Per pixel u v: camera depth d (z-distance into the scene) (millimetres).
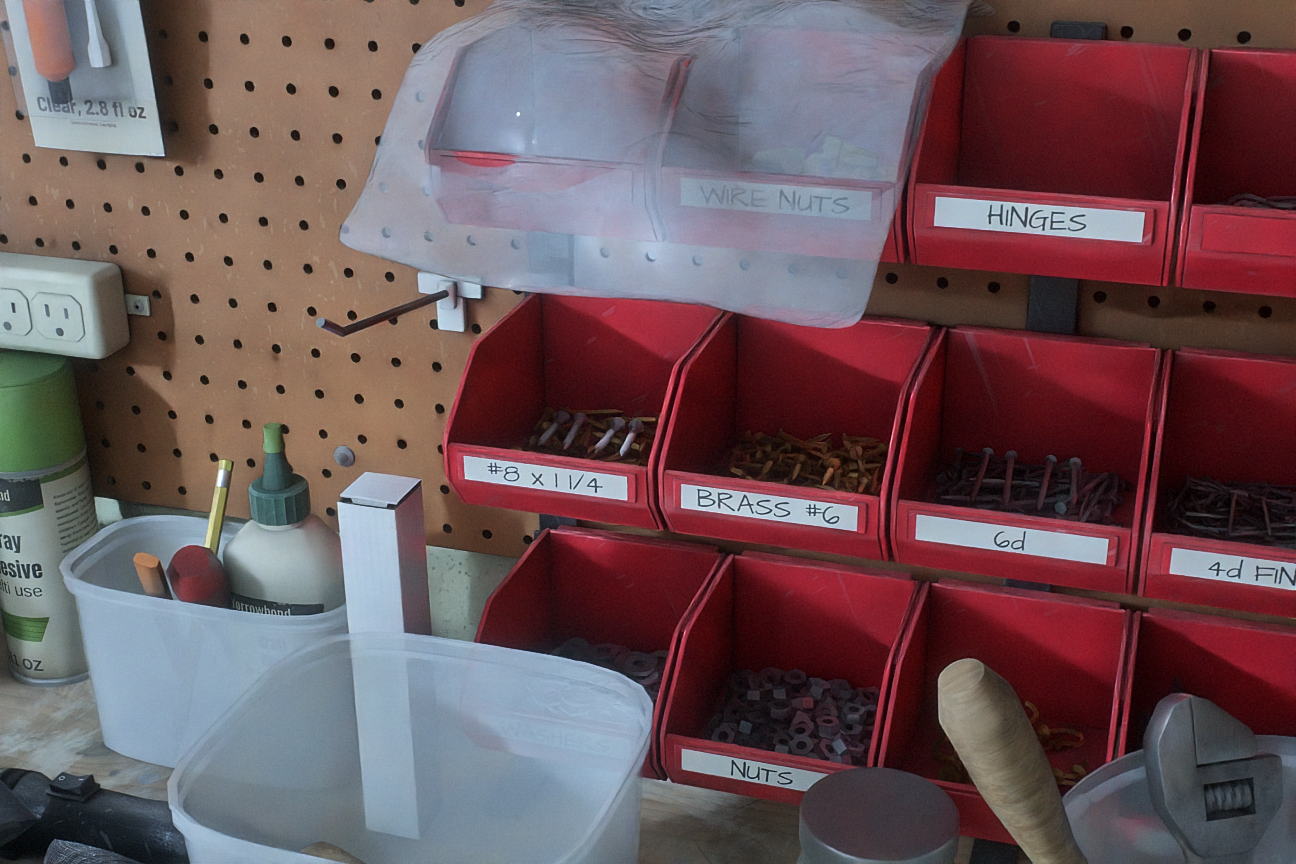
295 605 929
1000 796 549
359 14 894
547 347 914
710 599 890
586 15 856
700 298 896
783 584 925
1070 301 827
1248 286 679
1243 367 802
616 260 903
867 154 776
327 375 988
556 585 972
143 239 991
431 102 901
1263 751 698
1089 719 899
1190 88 684
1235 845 684
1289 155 760
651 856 901
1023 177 800
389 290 953
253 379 1005
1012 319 848
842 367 866
